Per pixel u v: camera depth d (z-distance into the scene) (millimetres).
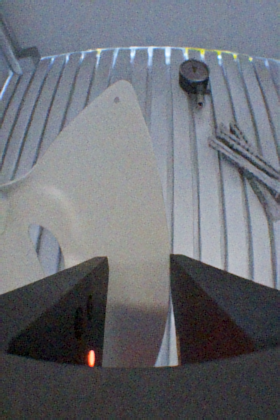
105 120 126
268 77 391
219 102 372
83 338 64
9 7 344
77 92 405
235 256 284
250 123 353
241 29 367
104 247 136
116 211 137
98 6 358
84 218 141
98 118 126
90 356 70
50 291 53
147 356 91
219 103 371
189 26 384
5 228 146
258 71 397
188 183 324
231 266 280
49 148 132
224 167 328
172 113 370
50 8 355
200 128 355
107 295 121
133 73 410
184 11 357
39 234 320
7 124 397
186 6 347
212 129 367
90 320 74
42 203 134
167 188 337
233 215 303
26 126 390
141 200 130
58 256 305
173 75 401
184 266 83
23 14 360
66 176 139
